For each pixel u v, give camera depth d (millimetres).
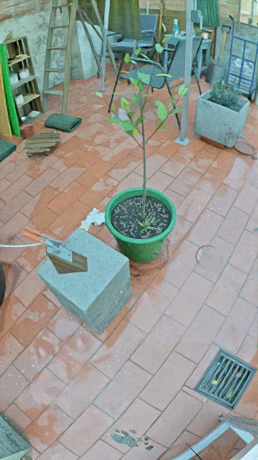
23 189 1774
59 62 2757
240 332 1130
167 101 2437
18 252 1468
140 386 1027
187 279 1319
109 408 970
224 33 2237
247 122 2201
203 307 1226
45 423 917
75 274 927
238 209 1563
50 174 1841
